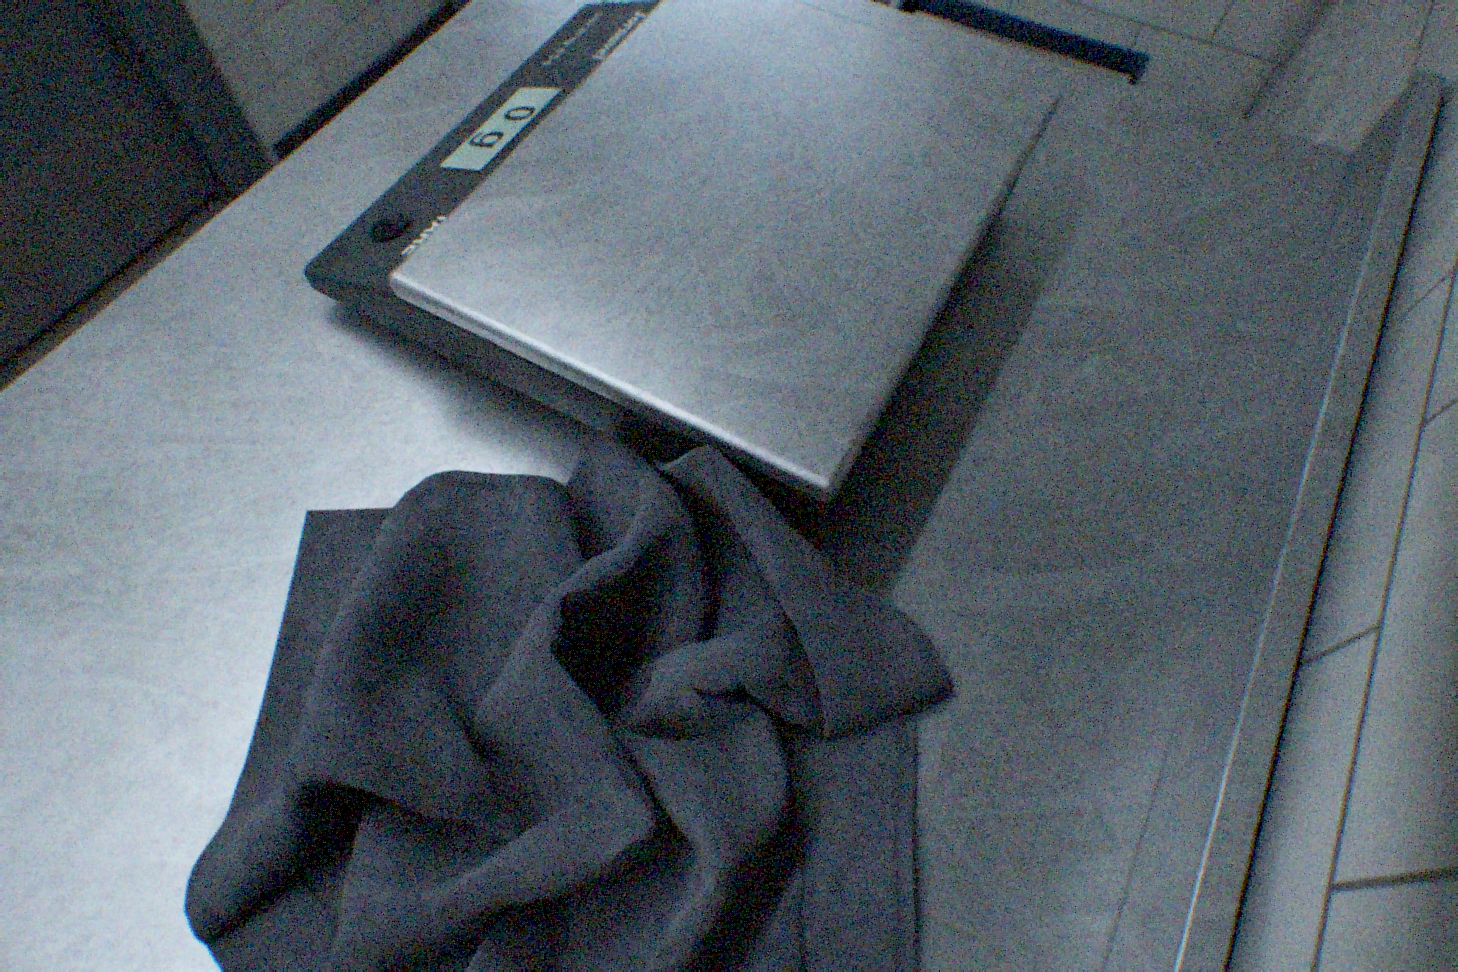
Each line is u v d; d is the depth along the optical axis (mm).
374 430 473
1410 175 489
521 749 374
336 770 329
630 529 383
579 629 381
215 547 438
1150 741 394
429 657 399
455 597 415
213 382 488
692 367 399
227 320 510
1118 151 588
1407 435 366
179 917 357
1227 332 511
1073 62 1406
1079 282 530
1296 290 527
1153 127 599
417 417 478
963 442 473
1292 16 1216
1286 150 588
